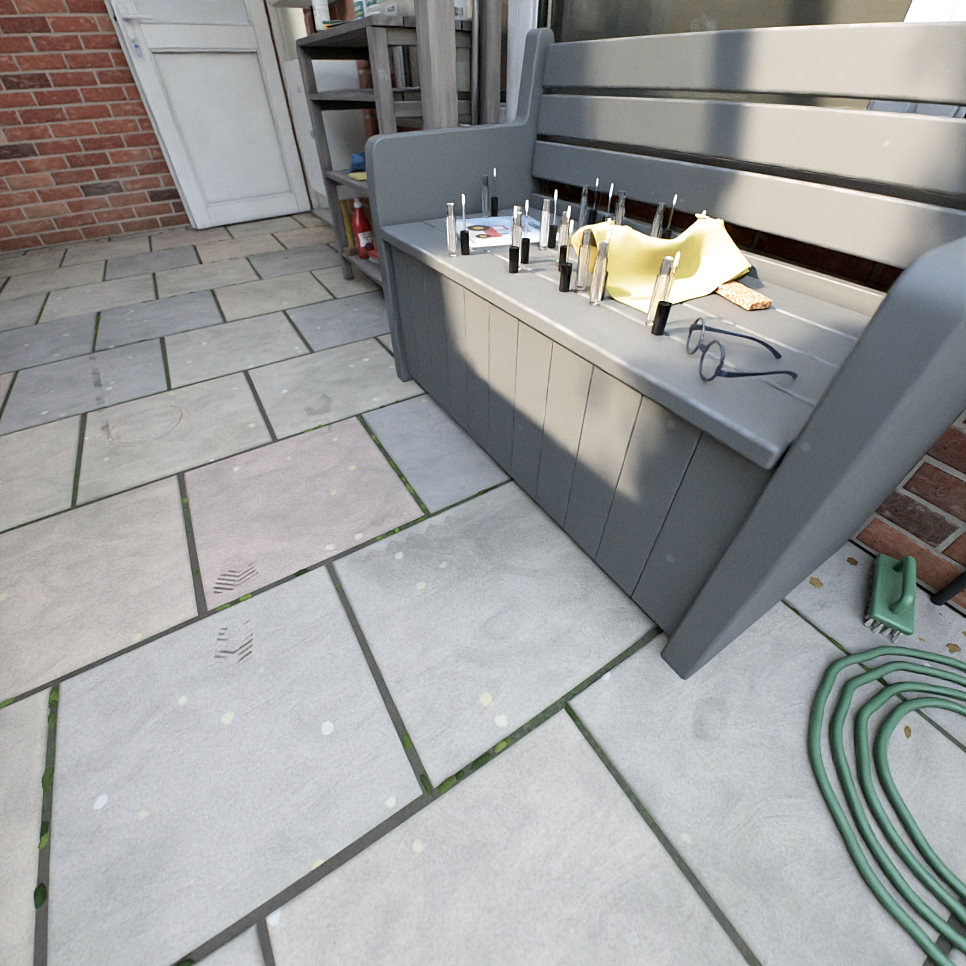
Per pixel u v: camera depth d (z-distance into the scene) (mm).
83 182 2497
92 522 917
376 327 1649
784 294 713
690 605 628
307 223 2890
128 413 1225
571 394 683
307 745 612
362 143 1889
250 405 1252
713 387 490
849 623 749
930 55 512
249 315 1737
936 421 501
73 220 2567
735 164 800
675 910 484
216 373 1391
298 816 550
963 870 501
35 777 571
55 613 757
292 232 2714
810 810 552
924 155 547
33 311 1801
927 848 506
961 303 274
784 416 448
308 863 516
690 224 927
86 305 1842
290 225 2860
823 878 501
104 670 683
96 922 469
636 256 676
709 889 497
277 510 948
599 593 796
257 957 453
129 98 2395
